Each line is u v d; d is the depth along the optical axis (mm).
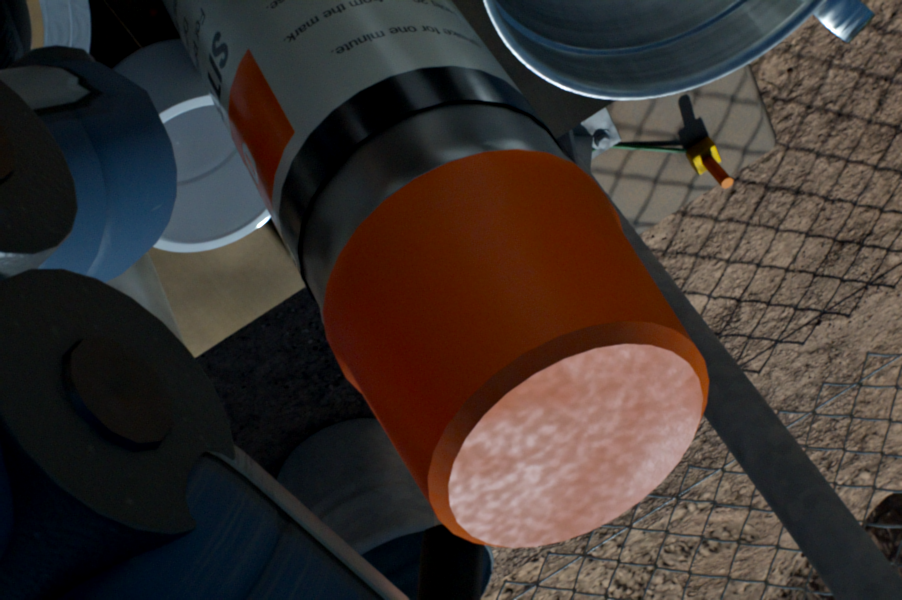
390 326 297
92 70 120
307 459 1772
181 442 79
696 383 296
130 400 78
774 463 1192
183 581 75
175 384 82
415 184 305
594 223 304
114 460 75
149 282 456
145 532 73
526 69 529
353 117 326
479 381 277
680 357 289
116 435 75
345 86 333
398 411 295
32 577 74
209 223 470
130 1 453
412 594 1831
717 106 1626
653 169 1650
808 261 1948
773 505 1187
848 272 1996
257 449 1774
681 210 1793
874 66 1763
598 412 290
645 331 282
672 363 289
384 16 347
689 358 291
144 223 118
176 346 84
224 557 77
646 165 1642
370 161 317
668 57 456
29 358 74
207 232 467
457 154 310
